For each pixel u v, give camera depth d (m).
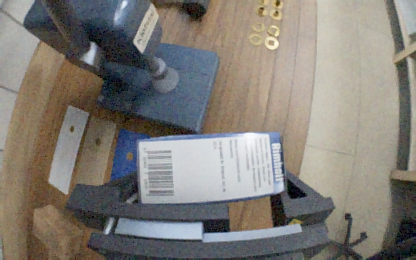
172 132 0.359
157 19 0.181
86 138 0.361
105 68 0.248
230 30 0.401
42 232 0.264
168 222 0.074
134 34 0.149
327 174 1.155
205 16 0.412
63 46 0.174
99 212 0.074
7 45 0.248
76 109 0.376
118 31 0.130
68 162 0.351
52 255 0.272
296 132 0.349
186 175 0.094
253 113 0.360
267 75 0.375
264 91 0.368
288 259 0.057
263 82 0.373
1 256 0.210
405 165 1.112
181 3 0.425
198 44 0.397
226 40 0.396
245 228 0.315
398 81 1.269
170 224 0.073
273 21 0.403
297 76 0.372
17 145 0.303
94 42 0.147
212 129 0.357
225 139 0.101
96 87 0.387
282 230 0.072
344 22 1.407
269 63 0.381
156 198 0.090
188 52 0.328
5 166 0.268
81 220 0.083
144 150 0.095
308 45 0.387
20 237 0.285
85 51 0.133
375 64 1.311
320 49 1.354
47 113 0.381
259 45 0.391
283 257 0.058
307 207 0.094
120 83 0.308
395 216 1.026
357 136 1.198
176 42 0.400
